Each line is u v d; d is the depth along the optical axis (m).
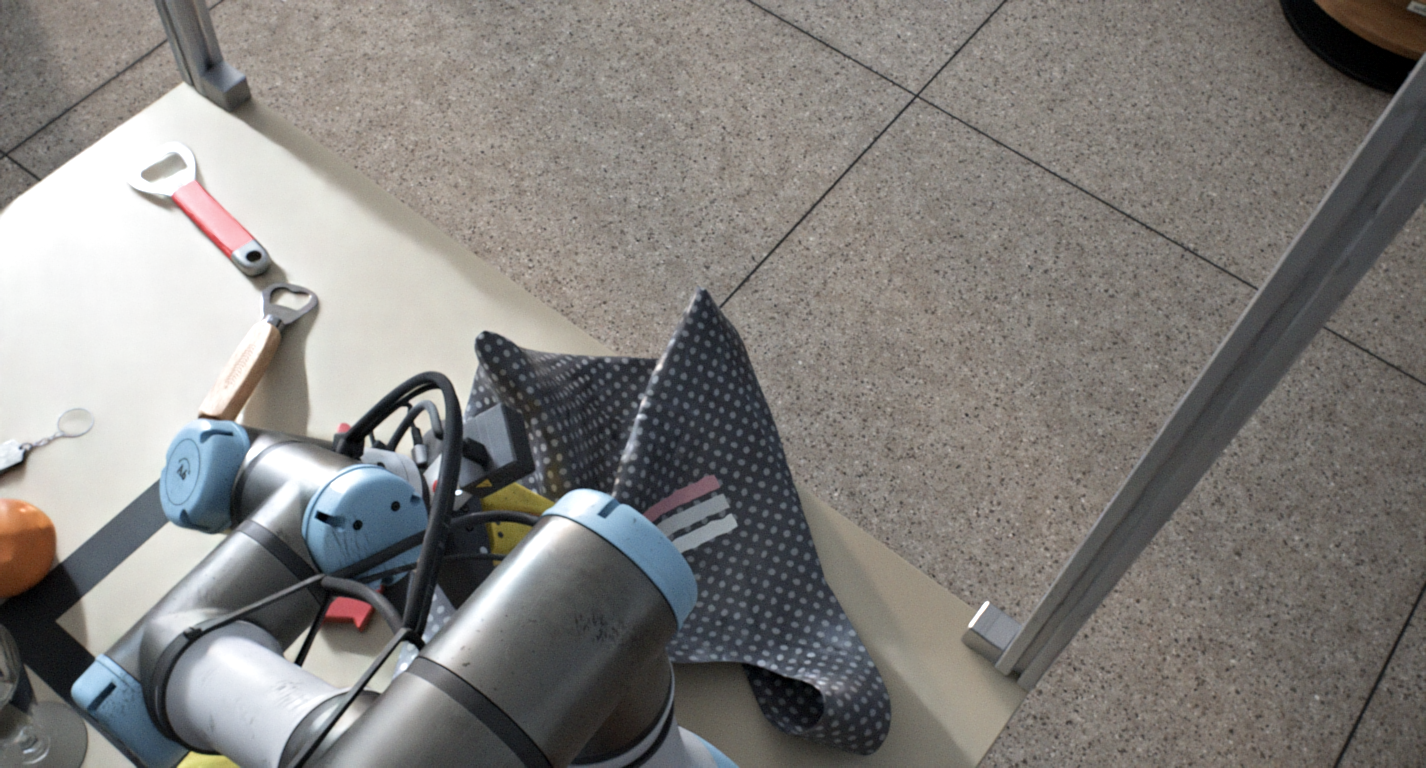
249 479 0.740
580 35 2.276
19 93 2.136
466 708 0.515
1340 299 0.566
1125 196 2.166
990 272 2.071
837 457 1.888
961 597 1.790
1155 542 1.850
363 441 0.765
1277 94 2.304
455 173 2.107
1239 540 1.859
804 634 0.979
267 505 0.707
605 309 1.992
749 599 0.990
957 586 1.798
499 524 0.895
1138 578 1.820
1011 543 1.836
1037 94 2.270
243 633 0.651
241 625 0.654
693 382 1.016
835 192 2.134
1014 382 1.970
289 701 0.578
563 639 0.533
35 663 0.946
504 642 0.529
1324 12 2.389
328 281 1.126
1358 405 1.986
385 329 1.105
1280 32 2.383
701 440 1.022
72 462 1.027
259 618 0.677
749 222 2.092
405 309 1.117
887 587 1.015
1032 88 2.276
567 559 0.549
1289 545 1.860
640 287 2.017
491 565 0.867
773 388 1.940
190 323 1.097
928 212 2.124
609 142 2.158
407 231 1.158
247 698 0.593
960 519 1.850
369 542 0.697
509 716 0.517
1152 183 2.184
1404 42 2.200
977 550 1.827
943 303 2.035
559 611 0.537
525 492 0.934
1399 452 1.948
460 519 0.713
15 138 2.090
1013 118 2.238
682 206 2.101
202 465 0.746
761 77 2.251
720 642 0.964
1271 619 1.801
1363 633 1.799
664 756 0.633
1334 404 1.984
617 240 2.059
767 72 2.258
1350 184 0.526
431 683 0.523
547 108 2.187
